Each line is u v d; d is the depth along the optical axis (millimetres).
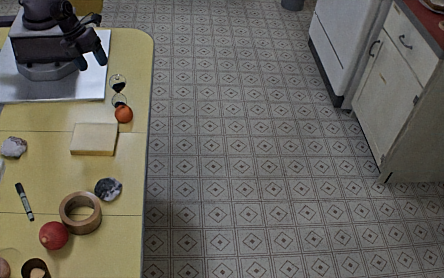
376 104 2162
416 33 1755
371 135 2207
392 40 1990
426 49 1682
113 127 1201
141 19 3097
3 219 967
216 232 1883
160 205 1950
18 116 1220
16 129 1182
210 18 3216
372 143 2189
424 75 1703
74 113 1258
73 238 962
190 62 2771
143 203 1059
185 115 2403
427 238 1980
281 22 3307
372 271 1821
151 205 1943
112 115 1271
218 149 2247
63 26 1014
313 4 3623
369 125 2242
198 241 1839
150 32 2980
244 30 3145
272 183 2125
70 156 1137
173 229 1867
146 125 1258
